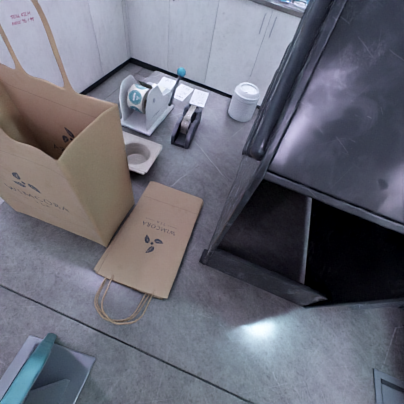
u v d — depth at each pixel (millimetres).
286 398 378
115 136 343
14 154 274
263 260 511
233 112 779
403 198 181
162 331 400
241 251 514
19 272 413
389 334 467
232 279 474
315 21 170
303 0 1741
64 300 400
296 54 178
